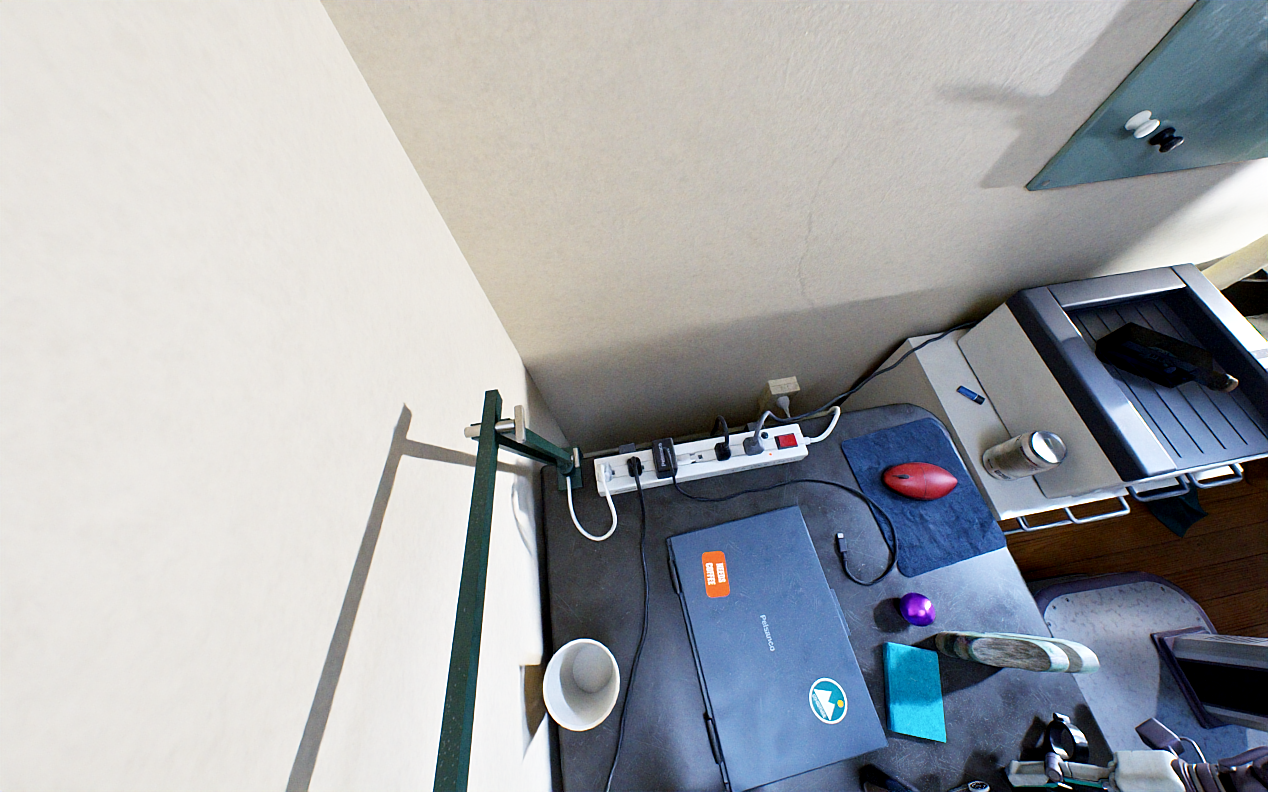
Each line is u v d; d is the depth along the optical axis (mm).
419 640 306
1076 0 408
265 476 200
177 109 186
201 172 193
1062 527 1381
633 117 431
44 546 122
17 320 125
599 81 396
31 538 120
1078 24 429
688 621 610
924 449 729
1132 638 1021
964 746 559
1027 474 765
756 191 544
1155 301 822
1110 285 789
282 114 253
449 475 401
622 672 596
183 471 164
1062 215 704
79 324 139
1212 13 431
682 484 708
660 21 363
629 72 394
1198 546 1355
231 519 180
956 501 692
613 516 620
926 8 391
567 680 566
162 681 146
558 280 625
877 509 687
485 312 611
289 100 261
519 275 602
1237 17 439
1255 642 883
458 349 479
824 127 480
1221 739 938
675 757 555
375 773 240
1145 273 801
